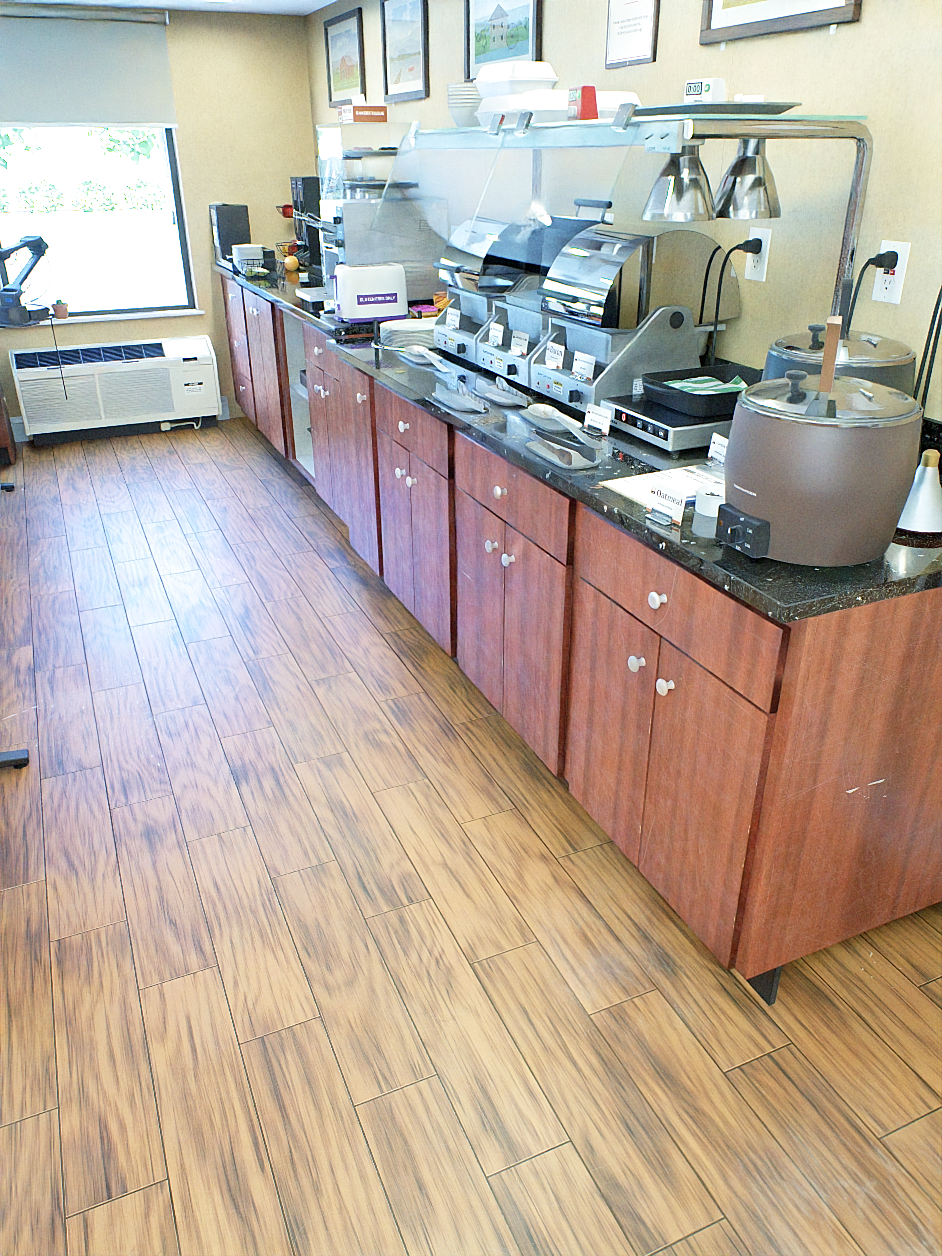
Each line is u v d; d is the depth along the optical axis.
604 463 1.950
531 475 2.068
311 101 5.162
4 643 3.092
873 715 1.526
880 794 1.627
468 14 3.295
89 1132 1.543
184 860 2.137
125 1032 1.719
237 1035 1.713
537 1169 1.483
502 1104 1.585
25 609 3.322
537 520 2.074
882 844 1.695
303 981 1.823
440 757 2.495
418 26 3.700
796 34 2.003
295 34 5.017
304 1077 1.633
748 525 1.433
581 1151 1.509
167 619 3.244
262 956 1.880
